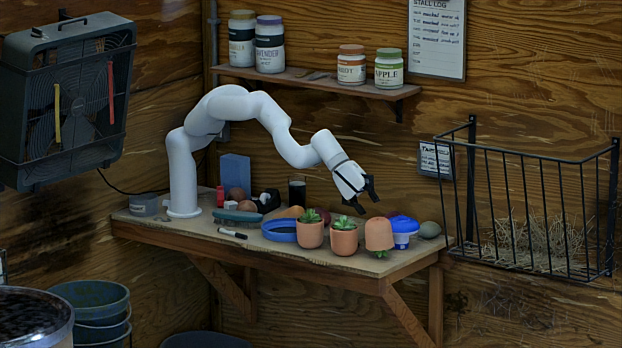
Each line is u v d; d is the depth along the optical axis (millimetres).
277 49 6158
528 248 5933
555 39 5637
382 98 5893
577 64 5617
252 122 6474
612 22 5502
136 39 6313
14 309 5345
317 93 6259
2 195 5936
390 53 5897
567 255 5653
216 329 7017
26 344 5071
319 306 6549
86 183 6259
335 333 6543
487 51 5798
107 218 6388
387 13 5984
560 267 5755
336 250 5896
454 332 6220
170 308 6791
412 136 6075
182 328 6877
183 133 6249
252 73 6197
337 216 6333
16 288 5529
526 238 5922
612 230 5719
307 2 6166
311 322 6596
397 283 6303
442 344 6267
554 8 5606
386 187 6205
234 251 6096
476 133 5918
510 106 5809
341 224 5895
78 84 5854
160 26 6403
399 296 5961
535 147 5800
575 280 5687
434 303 6184
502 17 5727
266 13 6286
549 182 5808
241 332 6820
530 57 5710
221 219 6315
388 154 6157
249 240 6086
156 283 6691
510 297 6036
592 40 5561
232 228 6215
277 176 6481
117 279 6503
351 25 6086
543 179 5818
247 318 6694
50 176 5884
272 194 6410
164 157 6574
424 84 5982
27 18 5858
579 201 5763
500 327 6097
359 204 5900
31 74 5573
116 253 6468
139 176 6482
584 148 5693
